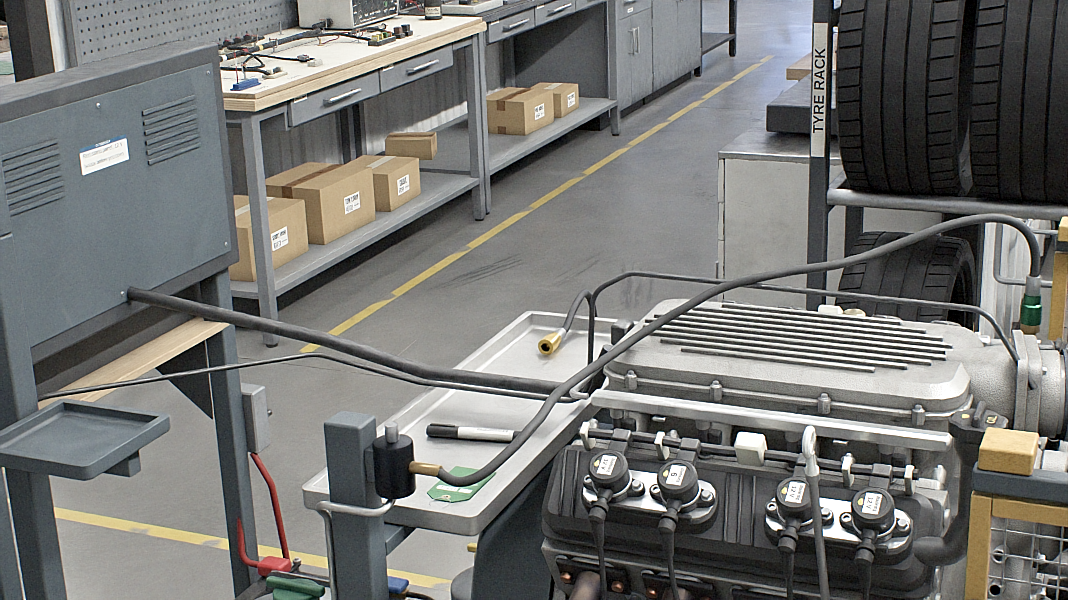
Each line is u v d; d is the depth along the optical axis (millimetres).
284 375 5015
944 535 1665
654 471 1809
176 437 4553
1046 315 5306
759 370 1862
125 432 1923
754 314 2033
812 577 1734
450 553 3790
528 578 1997
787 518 1680
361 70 5572
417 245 6423
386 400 4774
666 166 7614
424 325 5442
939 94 3142
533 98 7521
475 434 2066
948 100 3135
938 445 1725
